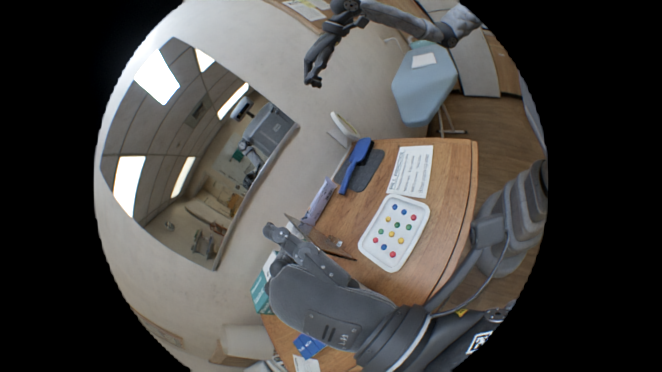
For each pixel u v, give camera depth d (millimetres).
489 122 569
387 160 373
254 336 294
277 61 348
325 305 68
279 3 221
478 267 347
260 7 207
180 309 208
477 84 564
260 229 424
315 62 239
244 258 401
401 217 259
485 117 614
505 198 213
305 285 81
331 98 486
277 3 217
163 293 171
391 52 683
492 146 534
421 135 1023
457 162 209
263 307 294
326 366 118
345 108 529
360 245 282
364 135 608
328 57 228
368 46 550
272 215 441
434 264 162
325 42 198
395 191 305
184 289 252
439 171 239
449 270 135
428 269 165
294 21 315
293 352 183
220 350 243
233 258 379
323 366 120
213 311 317
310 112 453
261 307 290
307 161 479
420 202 233
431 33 117
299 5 271
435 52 392
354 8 112
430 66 382
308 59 238
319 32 366
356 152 447
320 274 89
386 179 344
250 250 411
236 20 195
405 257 200
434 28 97
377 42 589
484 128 626
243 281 402
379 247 259
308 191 499
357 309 62
